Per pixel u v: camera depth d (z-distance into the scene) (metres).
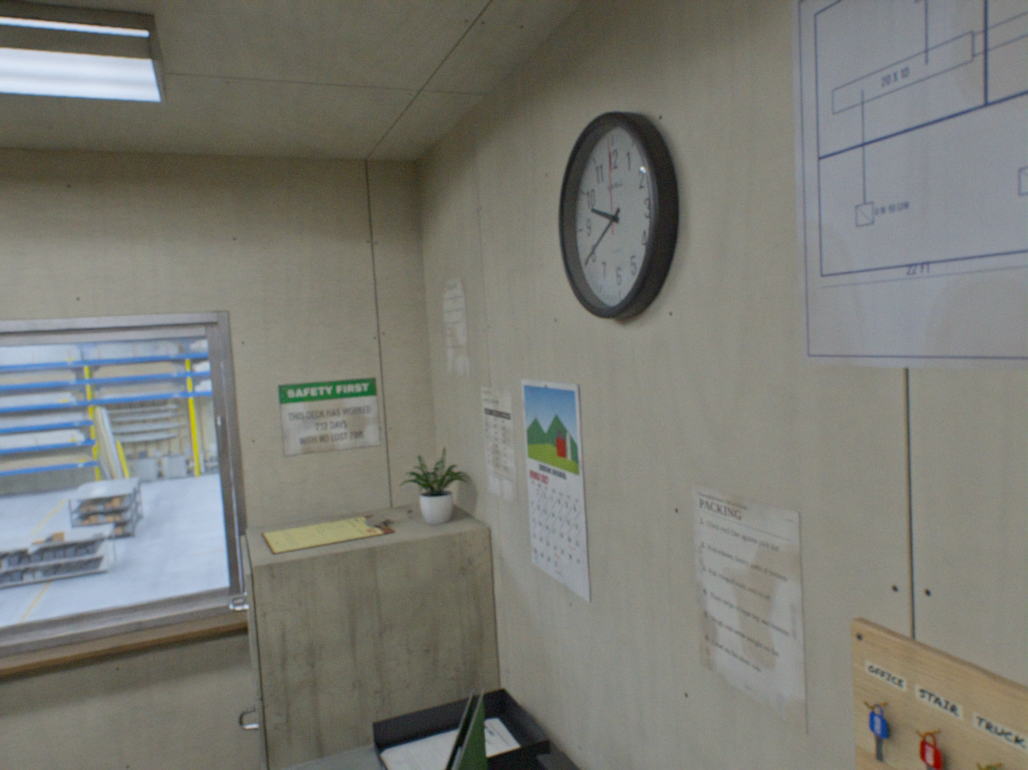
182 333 2.151
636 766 1.334
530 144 1.531
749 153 0.926
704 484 1.071
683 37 1.030
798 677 0.923
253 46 1.382
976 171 0.659
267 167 2.190
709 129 0.994
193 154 2.116
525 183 1.571
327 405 2.285
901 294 0.739
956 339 0.689
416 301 2.374
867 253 0.773
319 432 2.280
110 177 2.043
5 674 1.930
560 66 1.379
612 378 1.294
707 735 1.119
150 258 2.088
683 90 1.040
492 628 1.987
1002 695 0.663
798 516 0.898
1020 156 0.624
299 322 2.244
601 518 1.377
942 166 0.688
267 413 2.222
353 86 1.628
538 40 1.433
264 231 2.195
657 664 1.235
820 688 0.891
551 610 1.635
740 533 1.003
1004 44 0.629
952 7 0.668
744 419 0.977
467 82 1.647
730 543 1.025
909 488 0.754
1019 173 0.625
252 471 2.214
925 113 0.700
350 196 2.282
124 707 2.118
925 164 0.704
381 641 1.876
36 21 1.177
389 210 2.329
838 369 0.823
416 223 2.362
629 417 1.251
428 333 2.385
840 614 0.851
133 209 2.067
